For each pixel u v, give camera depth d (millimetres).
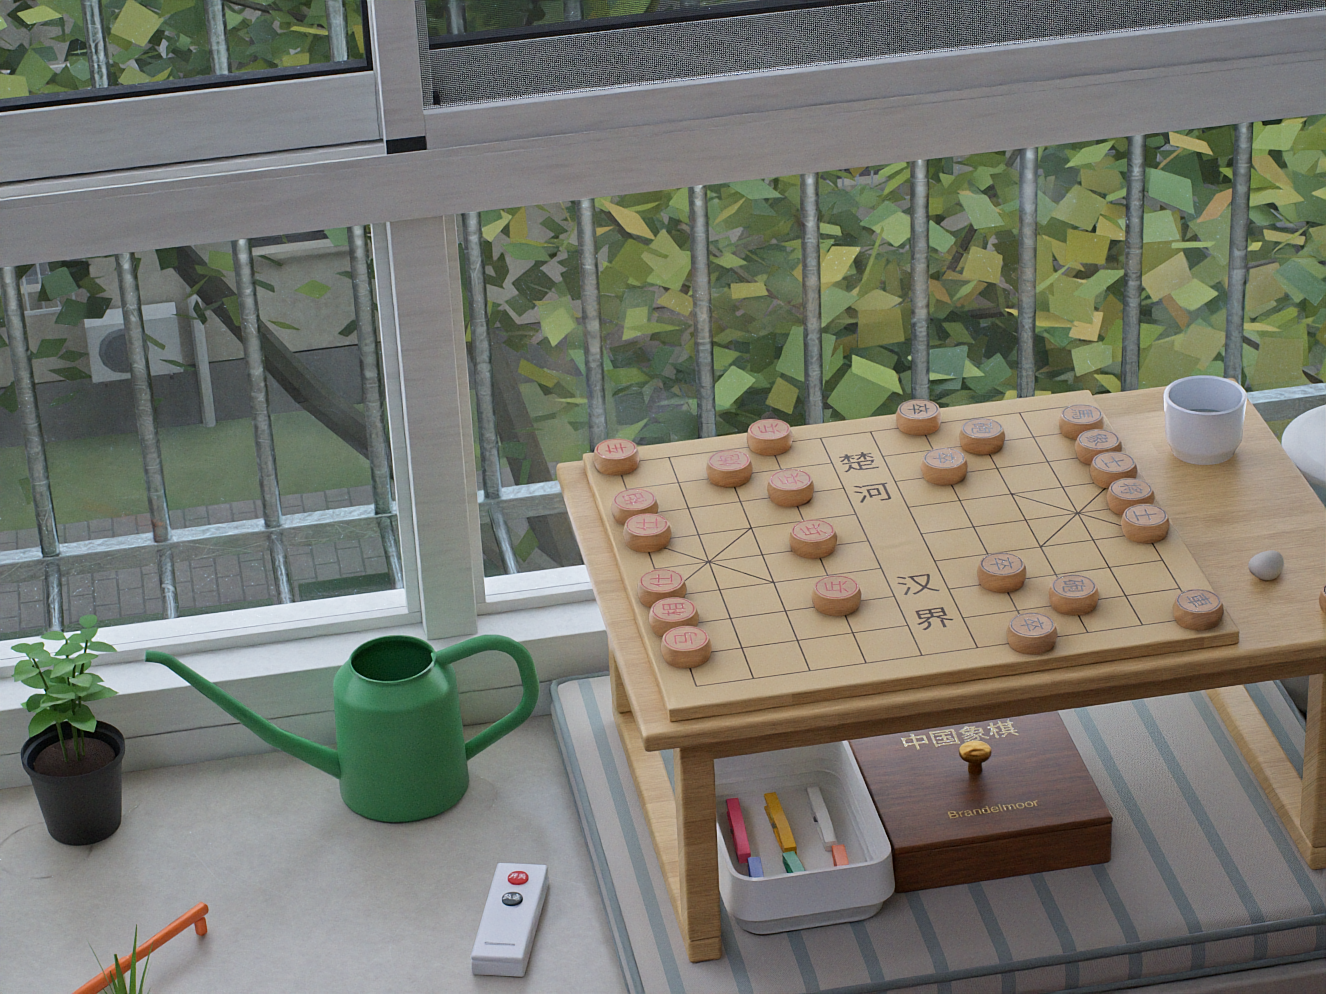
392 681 2773
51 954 2689
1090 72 2757
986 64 2736
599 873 2705
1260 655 2489
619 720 2827
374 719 2775
